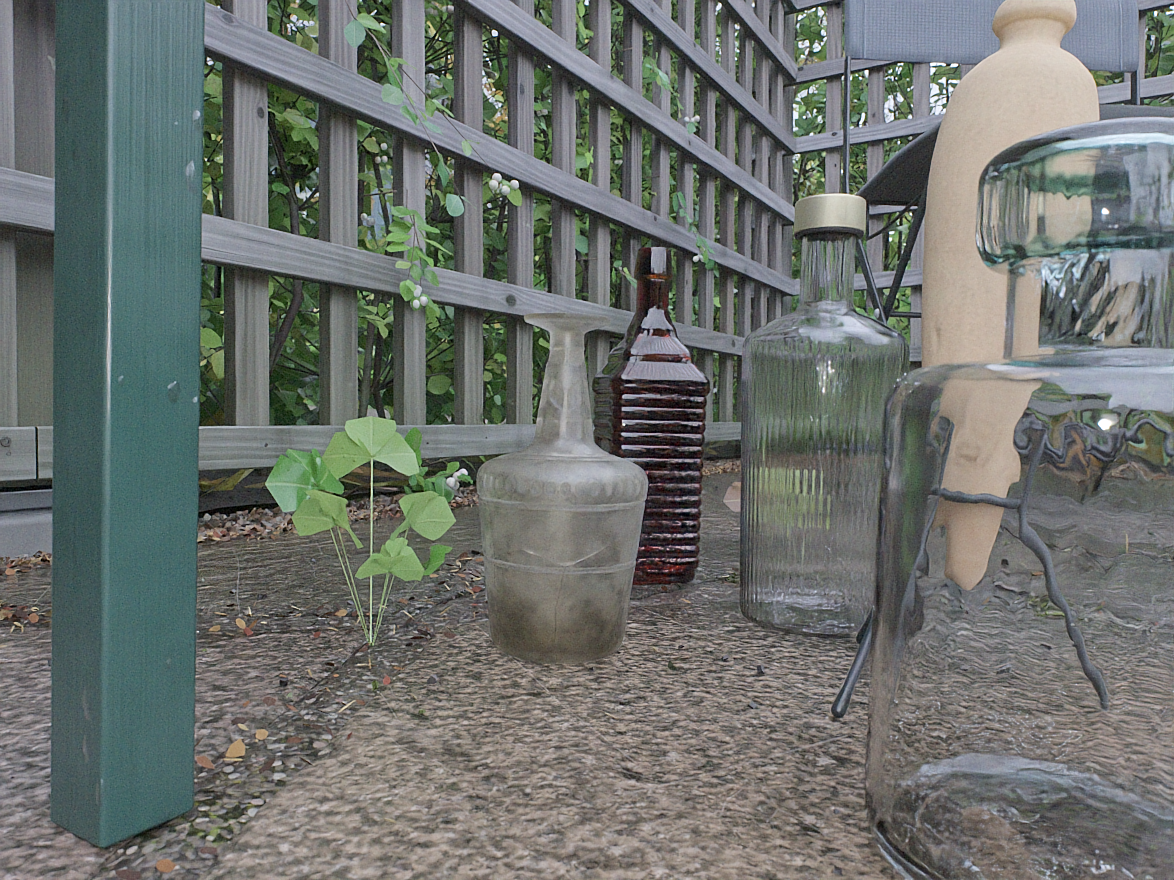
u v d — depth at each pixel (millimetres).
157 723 253
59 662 250
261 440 844
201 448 786
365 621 489
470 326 1160
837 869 244
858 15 1328
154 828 262
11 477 648
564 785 295
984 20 1338
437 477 972
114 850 246
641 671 426
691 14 1775
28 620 482
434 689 388
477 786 292
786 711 375
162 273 247
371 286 966
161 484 250
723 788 297
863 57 1332
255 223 859
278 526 839
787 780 305
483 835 259
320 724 347
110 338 235
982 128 378
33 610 489
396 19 1046
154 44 242
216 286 1987
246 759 310
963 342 386
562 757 318
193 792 265
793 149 2325
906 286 2208
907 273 2201
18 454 652
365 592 567
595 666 431
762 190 2110
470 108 1153
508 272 1263
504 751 322
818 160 2887
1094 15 1347
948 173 391
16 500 686
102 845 241
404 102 1009
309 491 422
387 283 988
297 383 2024
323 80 903
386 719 350
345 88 929
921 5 1335
